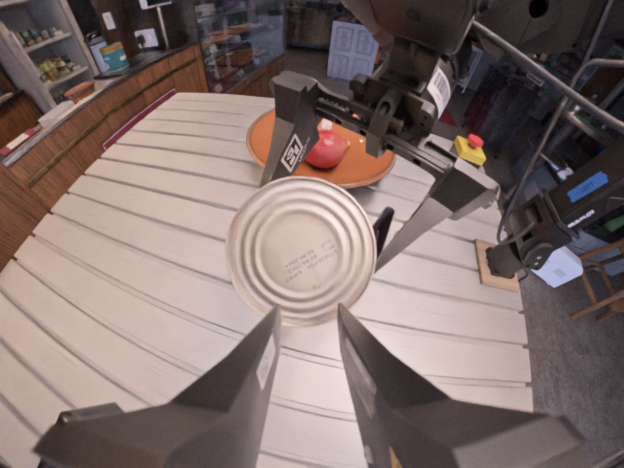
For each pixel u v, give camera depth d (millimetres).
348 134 455
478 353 261
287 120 134
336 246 111
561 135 1138
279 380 237
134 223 336
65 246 295
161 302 281
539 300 1243
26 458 125
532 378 943
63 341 223
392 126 126
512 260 285
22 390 164
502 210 1722
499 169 2105
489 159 2189
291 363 249
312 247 112
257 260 113
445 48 81
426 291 317
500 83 1648
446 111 2768
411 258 342
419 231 114
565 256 1095
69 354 207
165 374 222
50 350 203
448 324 285
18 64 816
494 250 324
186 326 259
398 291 310
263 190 113
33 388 170
